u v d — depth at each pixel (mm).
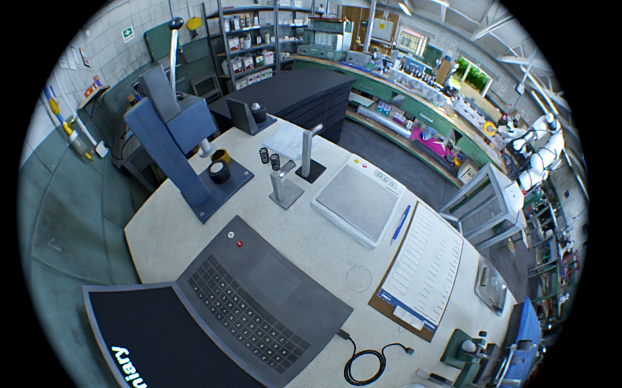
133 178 746
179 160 259
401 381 190
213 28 1191
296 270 309
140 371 62
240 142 506
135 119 137
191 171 300
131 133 683
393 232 367
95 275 135
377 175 402
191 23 843
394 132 1450
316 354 230
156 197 403
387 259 336
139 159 670
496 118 785
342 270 326
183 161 268
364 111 1456
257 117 515
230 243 330
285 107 713
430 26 1934
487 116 675
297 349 235
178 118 199
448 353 189
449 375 160
